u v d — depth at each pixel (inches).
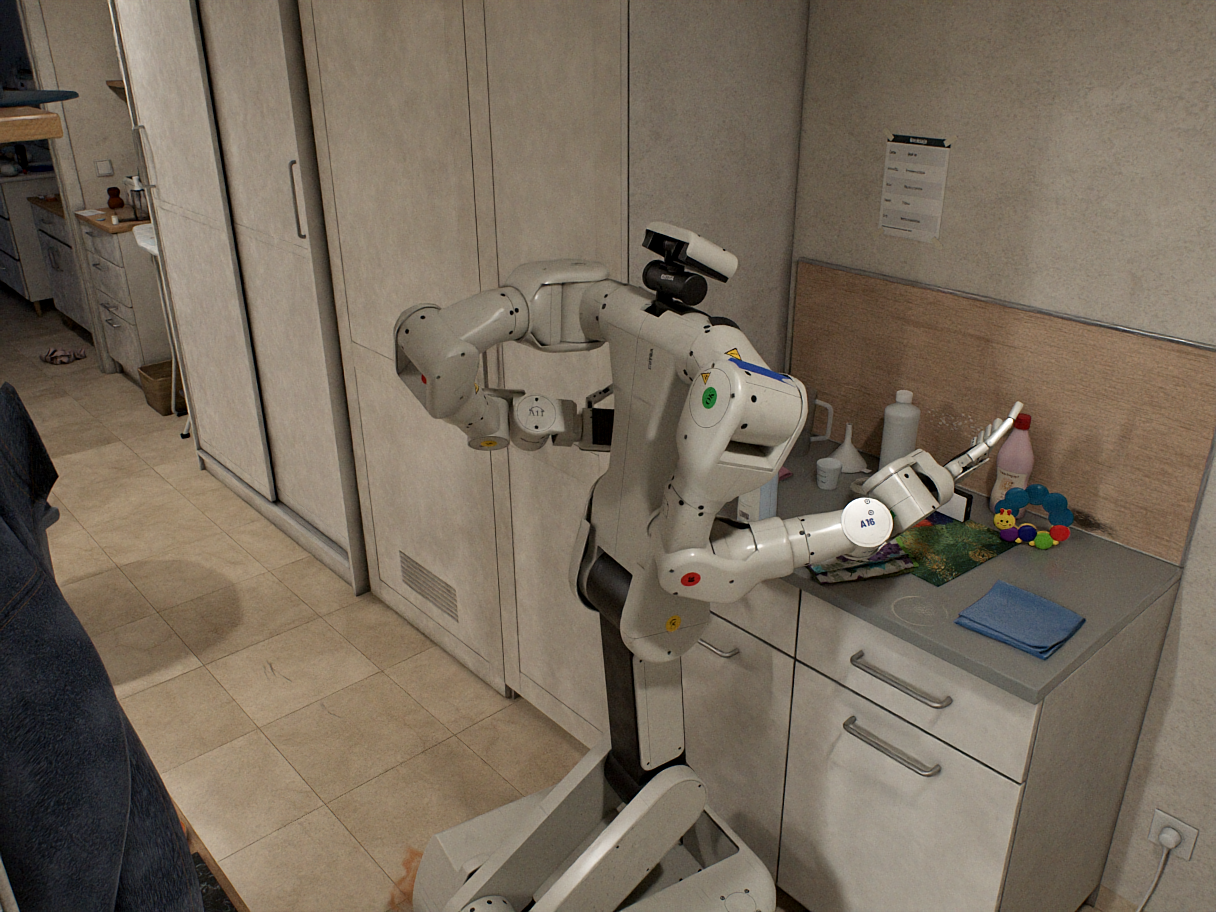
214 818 101.22
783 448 55.21
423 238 102.34
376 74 100.24
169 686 120.68
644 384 60.45
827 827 81.56
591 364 87.51
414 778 106.09
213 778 106.40
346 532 134.34
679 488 56.16
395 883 93.59
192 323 159.09
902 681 71.17
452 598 120.33
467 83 89.34
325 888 93.14
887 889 78.36
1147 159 69.76
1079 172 73.40
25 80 247.81
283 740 111.72
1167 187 69.32
